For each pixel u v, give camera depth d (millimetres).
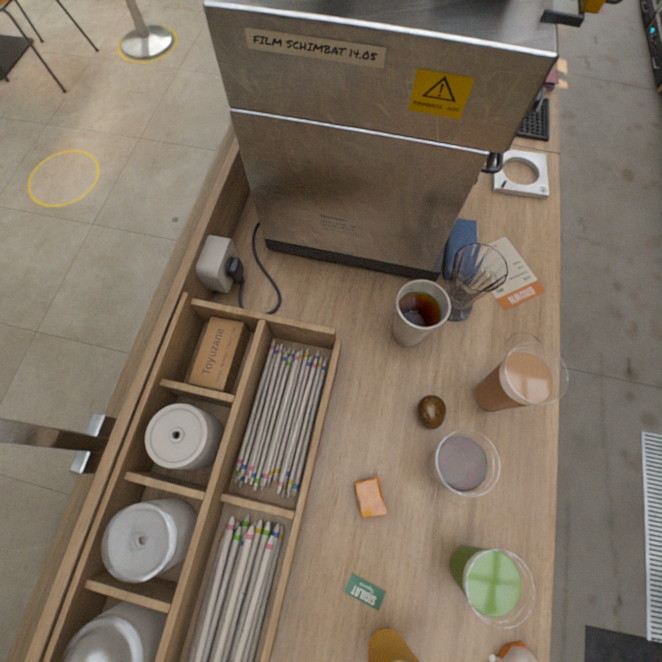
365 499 619
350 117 463
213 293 778
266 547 573
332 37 380
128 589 514
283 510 586
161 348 611
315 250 765
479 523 629
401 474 657
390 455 668
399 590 594
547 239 828
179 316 633
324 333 647
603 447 1534
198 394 606
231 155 747
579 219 1935
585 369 1652
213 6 376
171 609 500
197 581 562
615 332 1714
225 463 585
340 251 748
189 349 698
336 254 761
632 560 1386
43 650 463
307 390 663
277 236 748
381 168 528
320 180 577
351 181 565
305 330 655
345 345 740
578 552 1398
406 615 582
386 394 706
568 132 2153
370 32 367
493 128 433
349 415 692
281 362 692
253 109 483
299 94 449
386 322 757
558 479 1491
